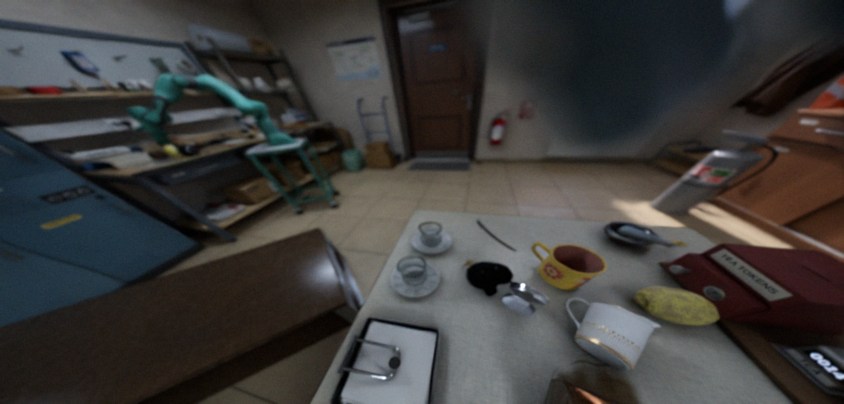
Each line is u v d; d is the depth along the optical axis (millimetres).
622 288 401
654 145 2269
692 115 1994
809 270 295
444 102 2565
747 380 272
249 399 767
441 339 346
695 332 326
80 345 634
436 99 2558
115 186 1411
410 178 2561
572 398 214
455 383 293
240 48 1827
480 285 385
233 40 1755
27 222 930
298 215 1962
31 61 1084
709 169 1276
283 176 2130
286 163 2341
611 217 1556
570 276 366
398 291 417
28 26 1059
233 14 1938
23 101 1094
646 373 286
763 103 1534
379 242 1512
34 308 967
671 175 2080
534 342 331
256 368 740
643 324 290
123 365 573
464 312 384
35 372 575
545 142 2508
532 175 2350
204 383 712
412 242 547
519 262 479
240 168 2159
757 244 1219
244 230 1803
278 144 1559
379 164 2868
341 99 2661
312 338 817
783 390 259
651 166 2310
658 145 2261
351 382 289
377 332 347
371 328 354
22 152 833
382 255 1389
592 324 306
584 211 1652
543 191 1997
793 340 298
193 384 712
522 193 1995
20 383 554
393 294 430
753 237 1270
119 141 1404
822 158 1115
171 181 1277
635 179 2066
